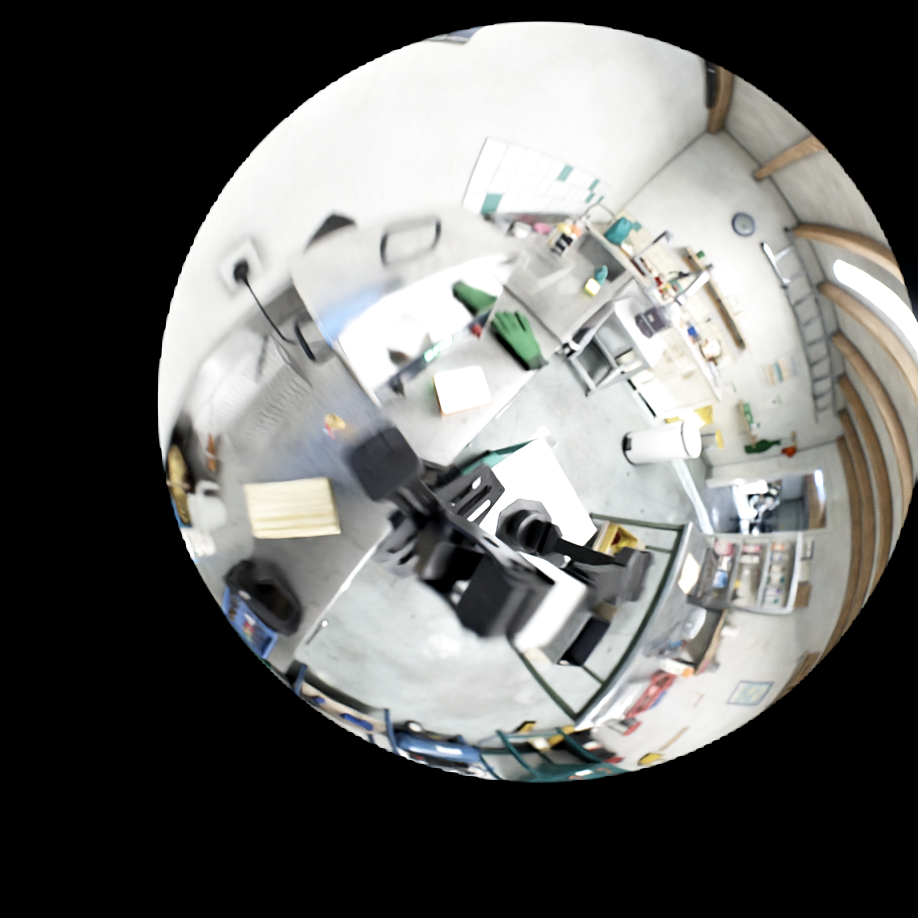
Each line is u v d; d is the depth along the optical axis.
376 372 0.262
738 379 1.913
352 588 0.627
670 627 0.593
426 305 0.248
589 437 1.823
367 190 0.230
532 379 1.702
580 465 1.684
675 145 0.660
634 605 1.492
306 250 0.131
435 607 0.827
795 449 1.673
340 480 0.290
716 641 0.811
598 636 0.869
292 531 0.188
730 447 2.541
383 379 0.298
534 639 0.084
